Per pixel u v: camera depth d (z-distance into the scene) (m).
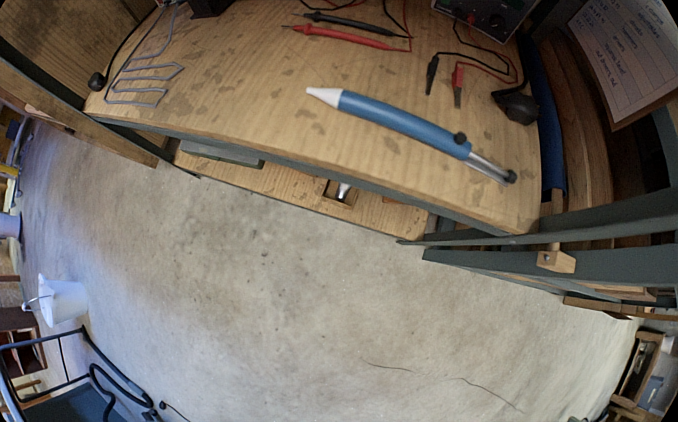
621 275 0.074
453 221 0.590
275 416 0.560
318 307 0.631
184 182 0.691
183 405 0.547
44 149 0.768
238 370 0.591
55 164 0.731
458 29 0.209
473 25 0.199
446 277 0.642
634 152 0.152
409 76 0.191
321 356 0.605
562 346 0.566
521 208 0.170
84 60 0.181
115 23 0.203
